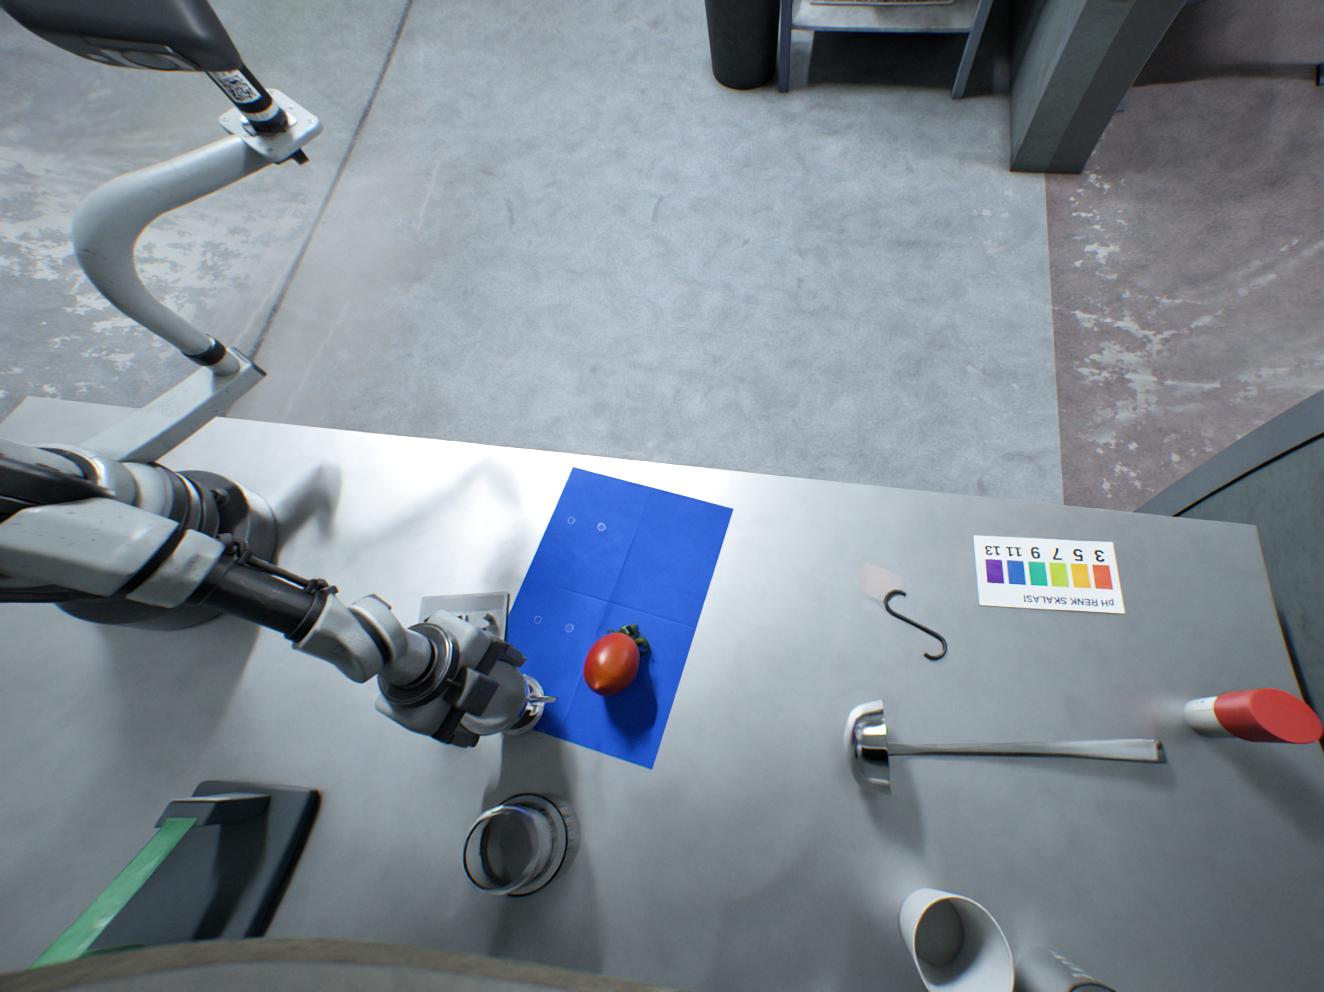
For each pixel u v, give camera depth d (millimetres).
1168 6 1727
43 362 2036
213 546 455
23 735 753
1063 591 742
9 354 2047
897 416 1826
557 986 193
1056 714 695
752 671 728
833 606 750
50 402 912
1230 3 2322
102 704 758
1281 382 1800
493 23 2571
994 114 2244
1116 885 637
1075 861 645
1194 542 757
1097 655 715
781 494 807
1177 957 620
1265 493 858
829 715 706
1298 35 2239
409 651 539
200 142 2373
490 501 825
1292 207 2011
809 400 1861
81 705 759
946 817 664
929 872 646
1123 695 699
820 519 792
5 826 723
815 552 776
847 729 644
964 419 1811
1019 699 702
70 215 2245
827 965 623
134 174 602
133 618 743
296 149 621
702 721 711
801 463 1787
